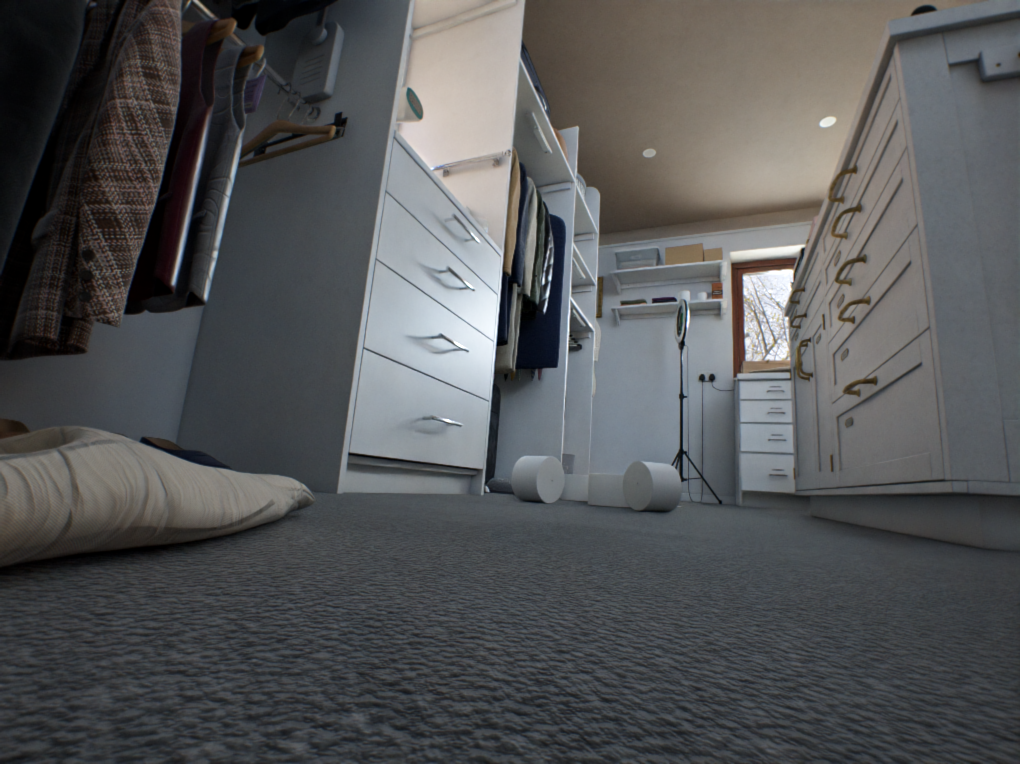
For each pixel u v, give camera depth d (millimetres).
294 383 1129
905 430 853
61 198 656
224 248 1353
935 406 721
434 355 1375
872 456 1035
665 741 100
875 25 2256
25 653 114
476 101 2036
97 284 647
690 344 4010
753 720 112
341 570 250
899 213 862
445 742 94
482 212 1897
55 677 104
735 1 2217
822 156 3195
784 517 1522
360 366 1087
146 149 699
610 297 4375
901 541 745
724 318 3946
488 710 109
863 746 101
